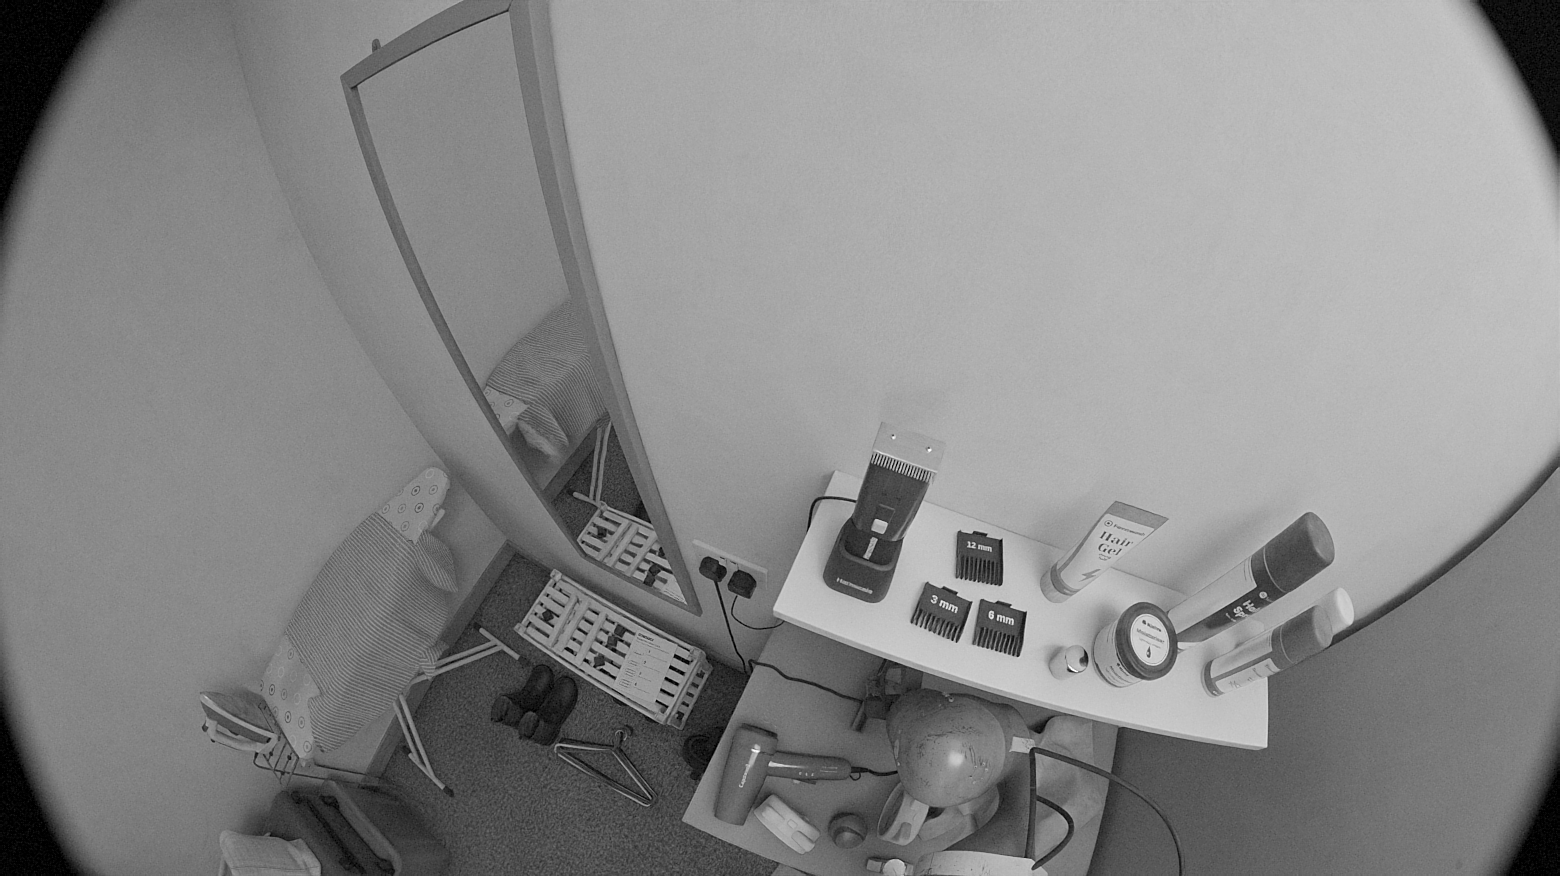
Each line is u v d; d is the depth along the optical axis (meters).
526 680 1.512
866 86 0.209
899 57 0.188
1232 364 0.222
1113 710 0.330
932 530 0.449
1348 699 0.237
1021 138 0.197
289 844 0.450
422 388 0.885
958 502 0.454
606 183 0.322
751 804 0.630
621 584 1.364
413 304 0.605
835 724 0.759
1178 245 0.194
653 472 0.673
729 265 0.348
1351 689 0.238
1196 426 0.269
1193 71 0.118
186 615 0.430
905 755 0.424
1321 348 0.170
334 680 0.698
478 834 1.101
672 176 0.300
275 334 0.631
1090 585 0.412
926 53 0.181
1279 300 0.173
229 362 0.519
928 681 0.810
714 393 0.478
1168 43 0.115
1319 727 0.266
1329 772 0.211
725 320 0.395
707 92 0.240
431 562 1.005
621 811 1.260
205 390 0.467
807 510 0.580
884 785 0.689
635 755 1.394
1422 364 0.109
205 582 0.502
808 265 0.322
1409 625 0.176
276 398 0.681
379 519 0.997
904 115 0.215
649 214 0.334
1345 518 0.225
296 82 0.267
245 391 0.584
